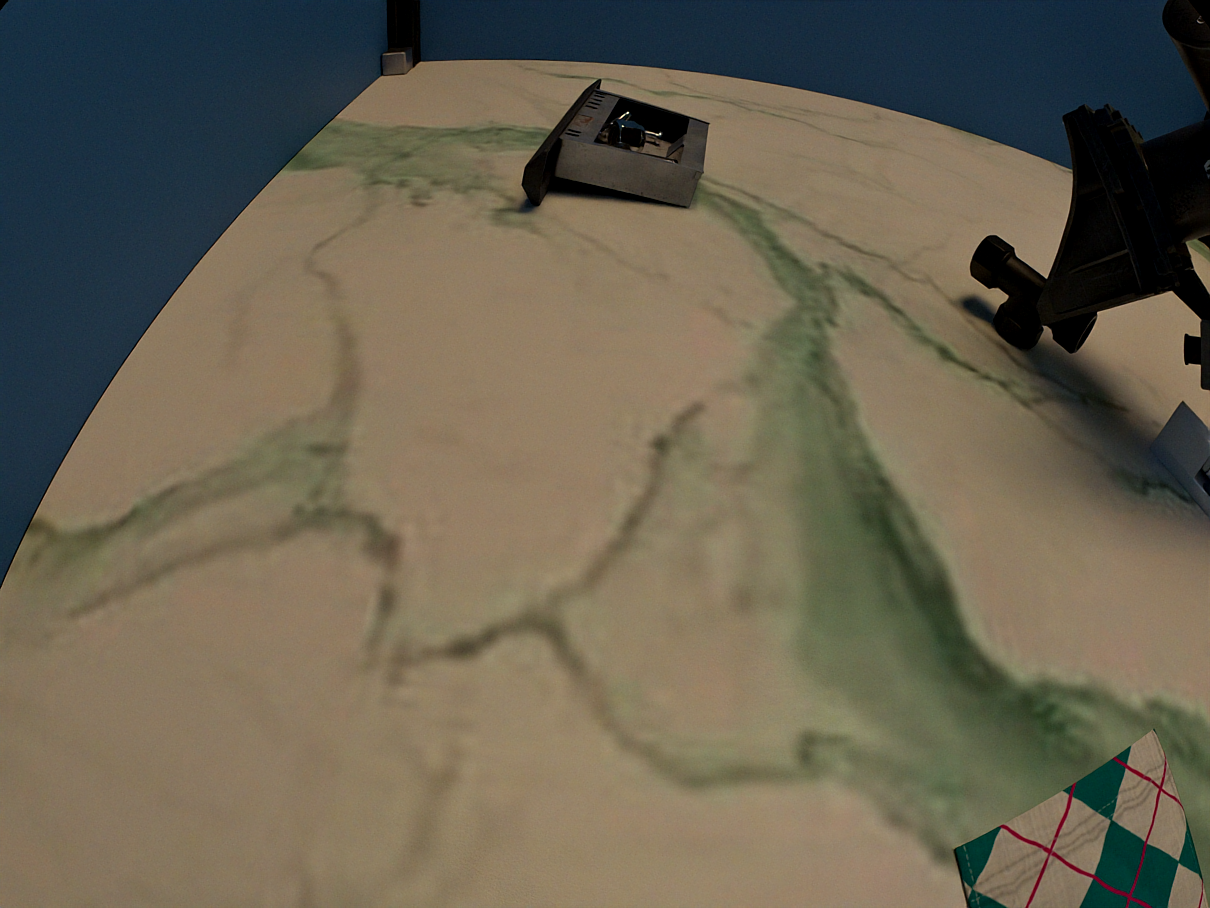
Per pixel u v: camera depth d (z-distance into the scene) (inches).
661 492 9.65
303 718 6.98
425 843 6.19
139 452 9.41
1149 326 15.54
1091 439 11.38
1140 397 12.74
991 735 7.24
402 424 10.20
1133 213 9.39
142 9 8.22
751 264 14.13
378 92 21.91
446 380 10.92
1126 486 10.54
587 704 7.47
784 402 11.14
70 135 7.61
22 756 5.72
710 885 6.08
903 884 5.99
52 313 8.36
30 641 6.86
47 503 8.50
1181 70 19.73
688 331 12.25
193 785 6.16
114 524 8.42
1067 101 23.59
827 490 9.90
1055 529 9.67
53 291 8.28
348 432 10.02
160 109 10.16
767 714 7.49
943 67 23.89
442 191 15.67
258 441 9.77
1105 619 8.45
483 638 7.94
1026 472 10.53
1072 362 13.23
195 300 12.29
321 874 5.77
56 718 6.24
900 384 11.79
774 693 7.67
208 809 6.00
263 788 6.32
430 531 8.92
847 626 8.34
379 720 7.10
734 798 6.77
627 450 10.15
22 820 5.13
